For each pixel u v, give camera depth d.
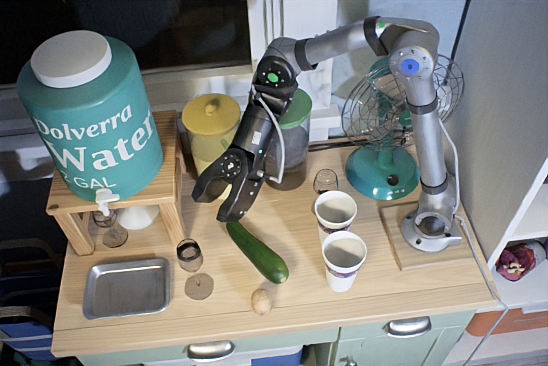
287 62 0.824
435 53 0.724
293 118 0.995
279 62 0.818
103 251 1.076
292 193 1.160
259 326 0.959
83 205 0.936
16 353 1.488
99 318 0.955
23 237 1.471
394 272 1.023
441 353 1.233
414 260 1.022
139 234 1.101
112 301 0.998
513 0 0.842
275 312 0.976
